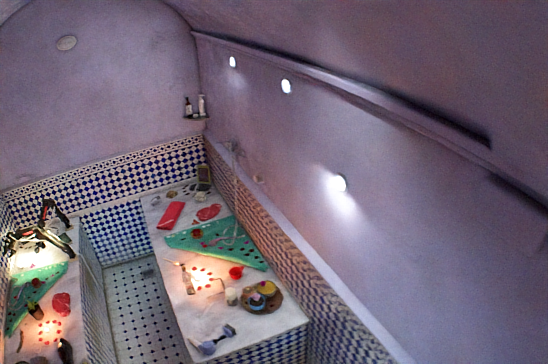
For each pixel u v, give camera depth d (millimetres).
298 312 2162
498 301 770
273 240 2318
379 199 1220
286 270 2243
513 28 317
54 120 2707
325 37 1054
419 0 517
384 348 1347
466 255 873
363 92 1063
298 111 1603
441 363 1046
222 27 2048
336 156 1414
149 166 3348
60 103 2668
